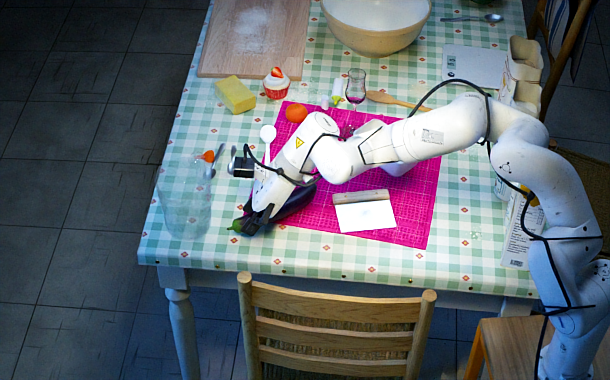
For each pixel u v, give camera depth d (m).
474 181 2.053
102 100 3.383
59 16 3.719
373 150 1.778
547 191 1.537
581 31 2.452
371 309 1.724
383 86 2.245
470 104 1.577
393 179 2.051
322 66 2.291
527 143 1.509
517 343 1.904
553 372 1.824
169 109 3.344
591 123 3.308
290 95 2.225
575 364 1.770
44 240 2.981
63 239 2.982
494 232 1.965
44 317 2.801
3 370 2.692
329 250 1.935
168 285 2.066
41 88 3.437
